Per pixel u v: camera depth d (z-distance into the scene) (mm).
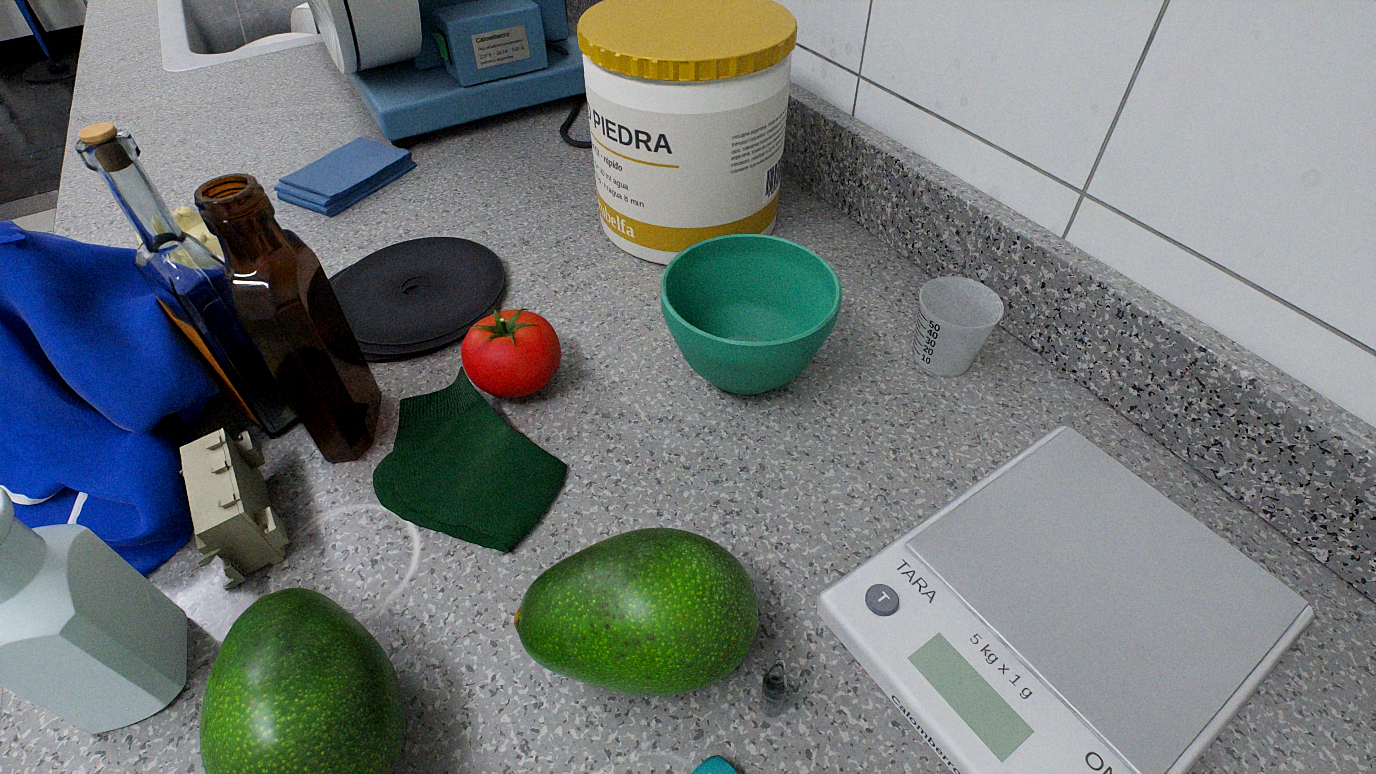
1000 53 410
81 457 341
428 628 319
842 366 440
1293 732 282
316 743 228
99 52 851
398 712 259
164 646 293
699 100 422
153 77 787
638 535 283
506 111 670
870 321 471
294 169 625
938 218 476
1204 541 319
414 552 347
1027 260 425
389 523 359
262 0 1112
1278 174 310
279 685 233
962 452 391
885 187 510
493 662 308
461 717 291
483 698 297
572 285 500
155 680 281
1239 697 273
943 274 492
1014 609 297
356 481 378
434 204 580
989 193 456
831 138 541
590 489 374
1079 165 394
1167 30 327
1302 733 282
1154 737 259
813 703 295
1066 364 429
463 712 293
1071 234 415
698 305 439
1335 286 306
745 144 453
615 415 412
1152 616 293
